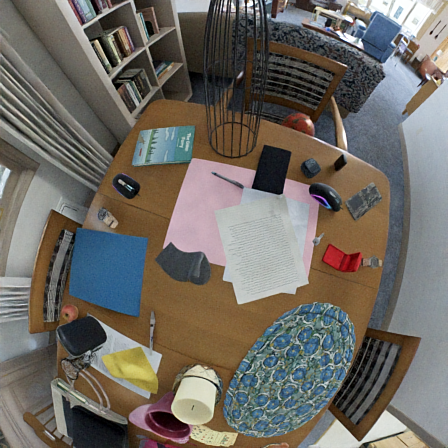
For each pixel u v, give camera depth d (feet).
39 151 1.936
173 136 1.876
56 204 3.125
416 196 3.911
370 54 6.556
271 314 1.601
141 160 1.823
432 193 3.205
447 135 2.431
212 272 1.671
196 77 5.228
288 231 1.736
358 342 1.525
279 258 1.689
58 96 1.969
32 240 2.630
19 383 1.452
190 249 1.702
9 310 1.722
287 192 1.813
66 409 1.037
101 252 1.659
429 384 1.341
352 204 1.795
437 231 2.848
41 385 2.055
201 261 1.676
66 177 3.167
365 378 1.531
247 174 1.844
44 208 2.800
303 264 1.678
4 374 1.201
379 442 2.272
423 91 3.421
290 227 1.744
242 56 3.752
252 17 2.553
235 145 1.917
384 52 5.329
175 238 1.719
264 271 1.666
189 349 1.530
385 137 4.918
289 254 1.696
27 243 2.493
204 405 1.000
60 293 1.604
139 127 1.977
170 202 1.790
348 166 1.900
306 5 7.316
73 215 3.705
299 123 2.427
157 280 1.650
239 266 1.674
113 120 3.255
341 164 1.739
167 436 0.978
